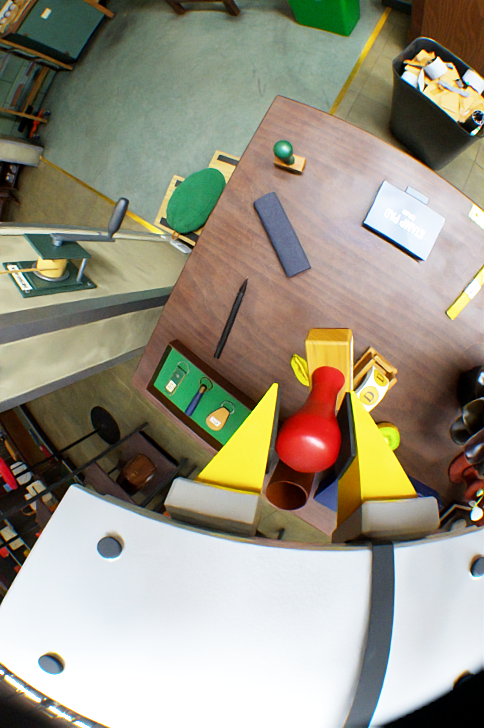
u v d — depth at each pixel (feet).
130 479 5.111
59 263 1.494
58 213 6.800
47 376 1.511
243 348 1.512
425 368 1.081
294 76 3.639
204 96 4.433
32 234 1.437
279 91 3.818
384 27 2.600
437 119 1.871
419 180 0.980
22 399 1.386
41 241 1.426
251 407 1.455
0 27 3.431
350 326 1.240
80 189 6.255
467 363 0.968
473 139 1.607
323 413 0.324
